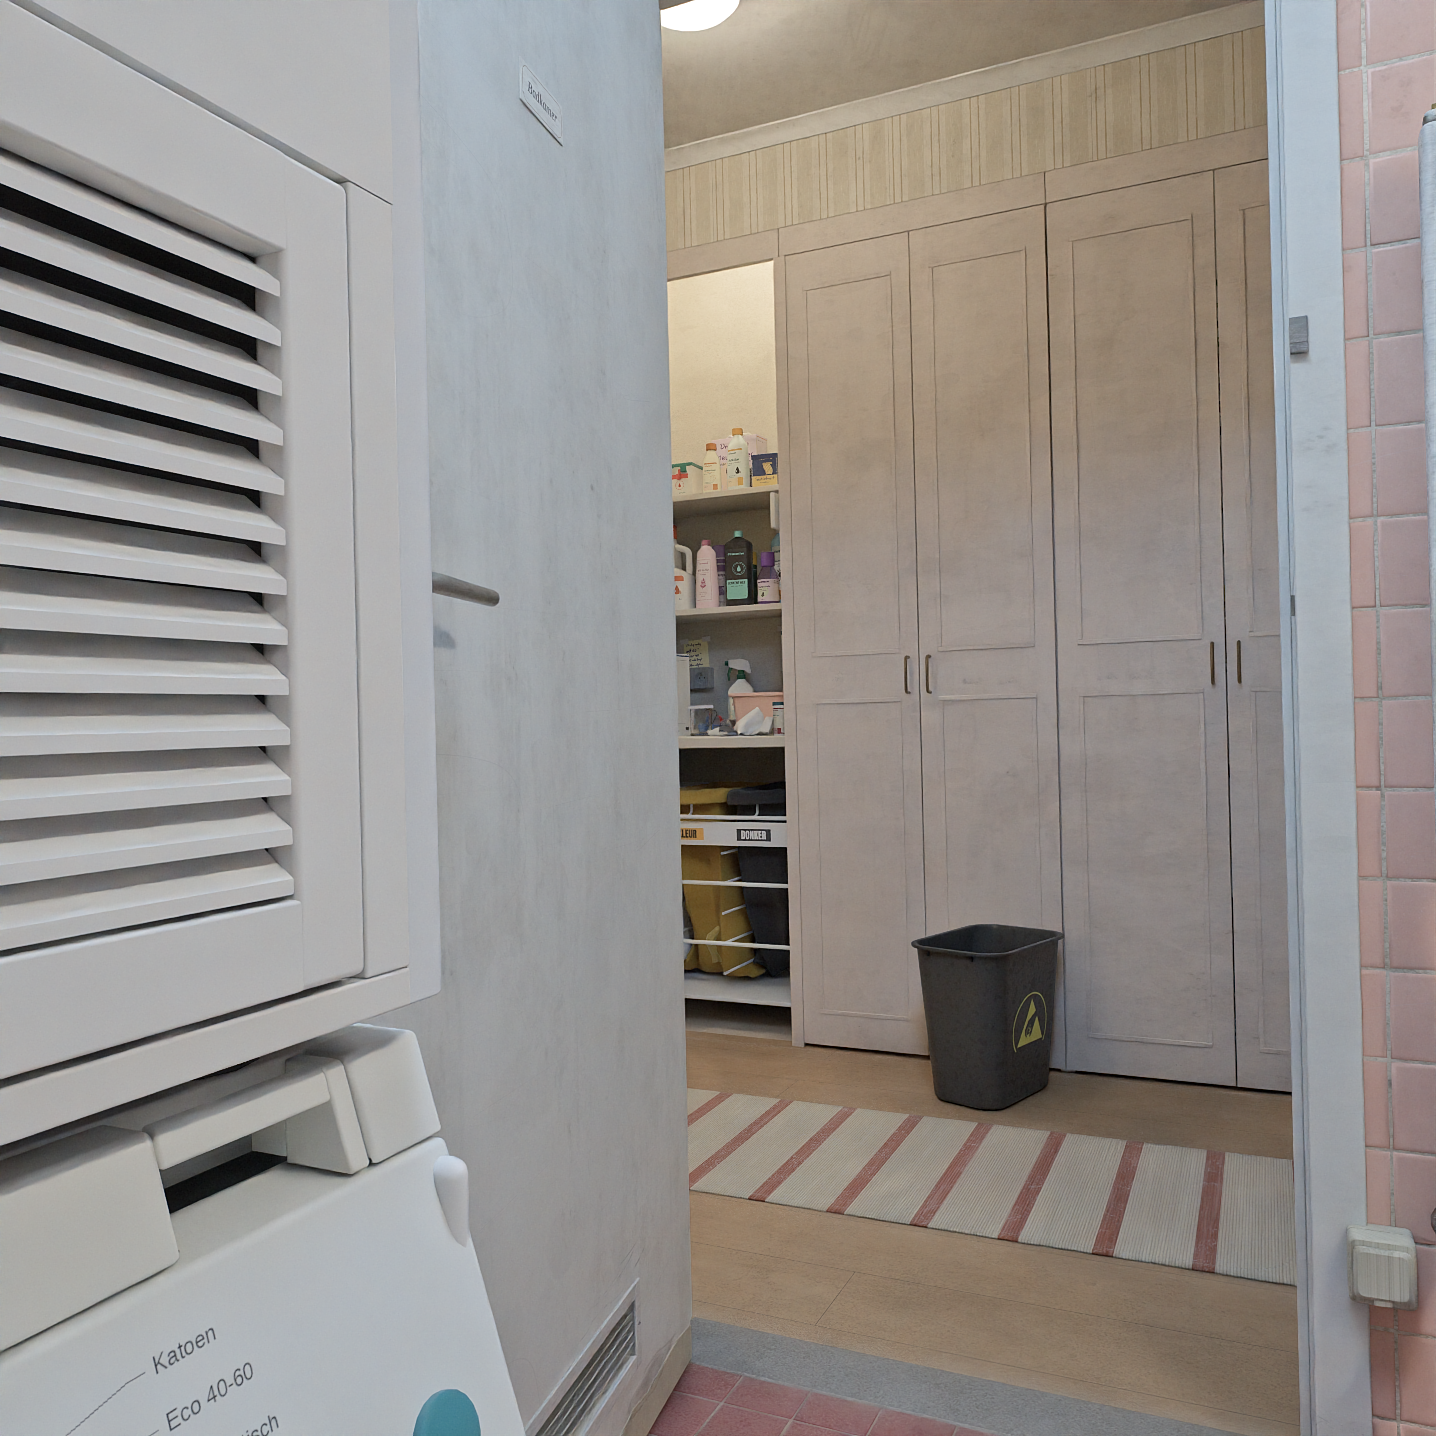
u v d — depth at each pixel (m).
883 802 3.279
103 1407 0.226
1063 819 3.074
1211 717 2.922
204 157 0.252
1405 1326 1.360
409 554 0.312
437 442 1.087
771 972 3.769
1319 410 1.379
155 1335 0.239
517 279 1.258
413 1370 0.291
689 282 4.297
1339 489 1.371
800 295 3.370
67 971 0.219
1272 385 2.858
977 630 3.165
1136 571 2.993
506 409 1.225
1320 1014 1.383
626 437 1.564
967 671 3.177
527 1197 1.229
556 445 1.345
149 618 0.238
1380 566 1.364
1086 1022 3.054
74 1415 0.221
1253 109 2.869
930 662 3.220
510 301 1.240
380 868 0.298
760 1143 2.615
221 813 0.260
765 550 4.179
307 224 0.278
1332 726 1.376
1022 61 3.060
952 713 3.195
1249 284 2.878
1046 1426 1.558
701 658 4.287
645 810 1.600
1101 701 3.032
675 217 3.535
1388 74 1.357
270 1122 0.280
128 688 0.233
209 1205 0.282
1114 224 3.009
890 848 3.272
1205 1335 1.780
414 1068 0.326
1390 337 1.360
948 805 3.202
